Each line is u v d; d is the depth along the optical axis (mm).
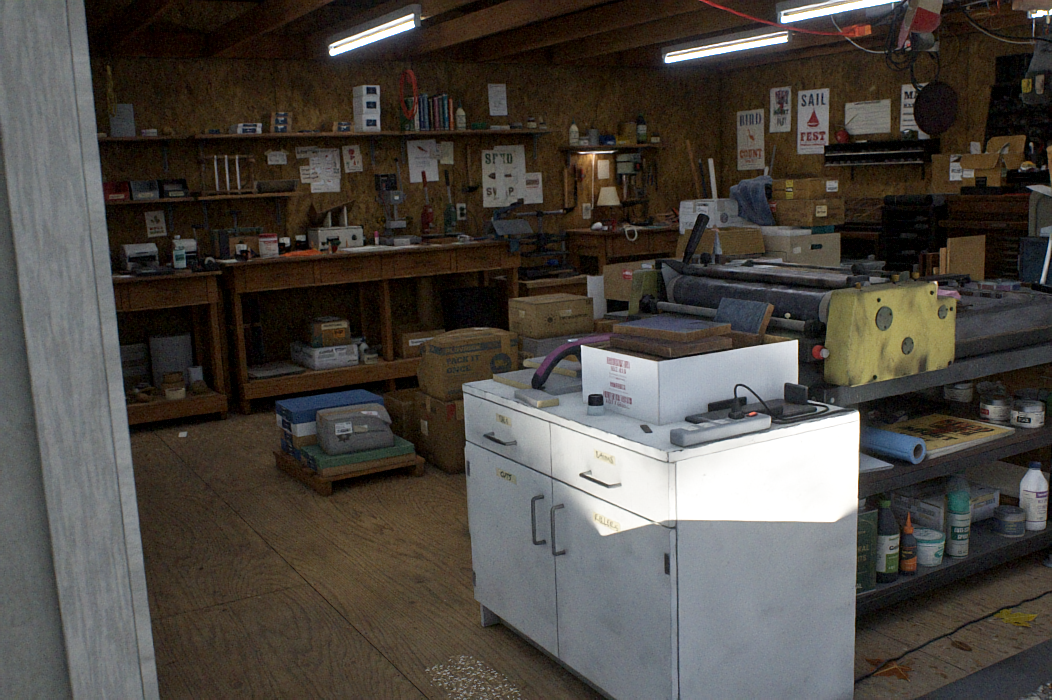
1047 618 2943
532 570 2706
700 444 2184
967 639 2838
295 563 3625
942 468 2925
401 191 6695
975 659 2722
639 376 2398
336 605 3251
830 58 7257
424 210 6922
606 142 7587
